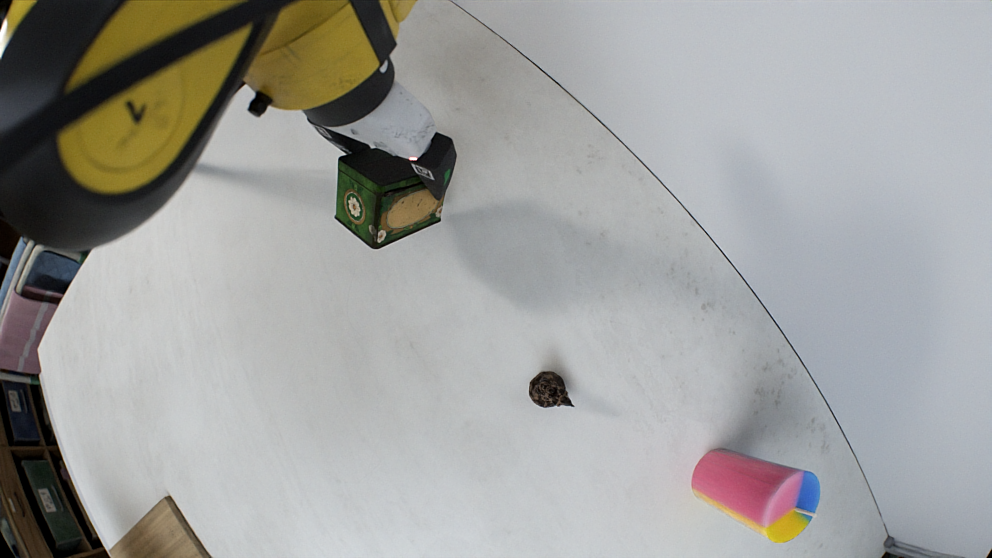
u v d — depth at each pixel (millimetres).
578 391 394
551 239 434
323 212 440
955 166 117
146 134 66
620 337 408
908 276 198
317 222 437
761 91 248
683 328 411
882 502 317
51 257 457
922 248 174
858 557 308
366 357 400
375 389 392
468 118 473
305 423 380
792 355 402
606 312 415
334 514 354
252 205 443
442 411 388
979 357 131
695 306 417
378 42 155
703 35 258
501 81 489
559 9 376
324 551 340
